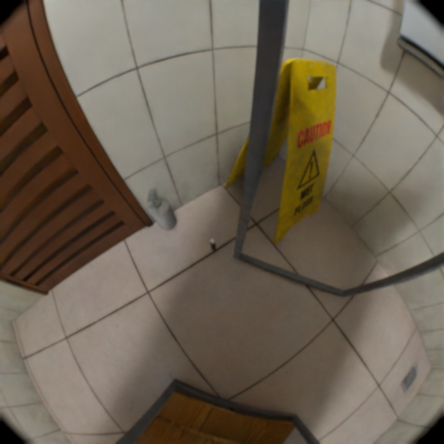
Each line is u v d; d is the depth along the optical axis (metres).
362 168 0.549
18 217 0.326
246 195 0.327
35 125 0.215
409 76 0.187
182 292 0.642
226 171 0.808
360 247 0.695
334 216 0.774
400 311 0.521
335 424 0.306
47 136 0.257
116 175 0.474
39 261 0.464
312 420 0.349
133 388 0.447
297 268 0.671
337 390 0.407
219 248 0.720
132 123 0.392
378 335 0.493
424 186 0.329
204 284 0.656
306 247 0.710
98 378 0.446
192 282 0.660
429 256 0.371
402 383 0.308
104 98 0.294
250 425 0.338
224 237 0.742
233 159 0.767
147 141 0.464
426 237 0.373
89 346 0.514
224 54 0.356
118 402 0.401
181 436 0.215
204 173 0.730
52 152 0.310
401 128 0.322
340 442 0.222
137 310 0.606
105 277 0.663
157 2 0.160
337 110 0.504
